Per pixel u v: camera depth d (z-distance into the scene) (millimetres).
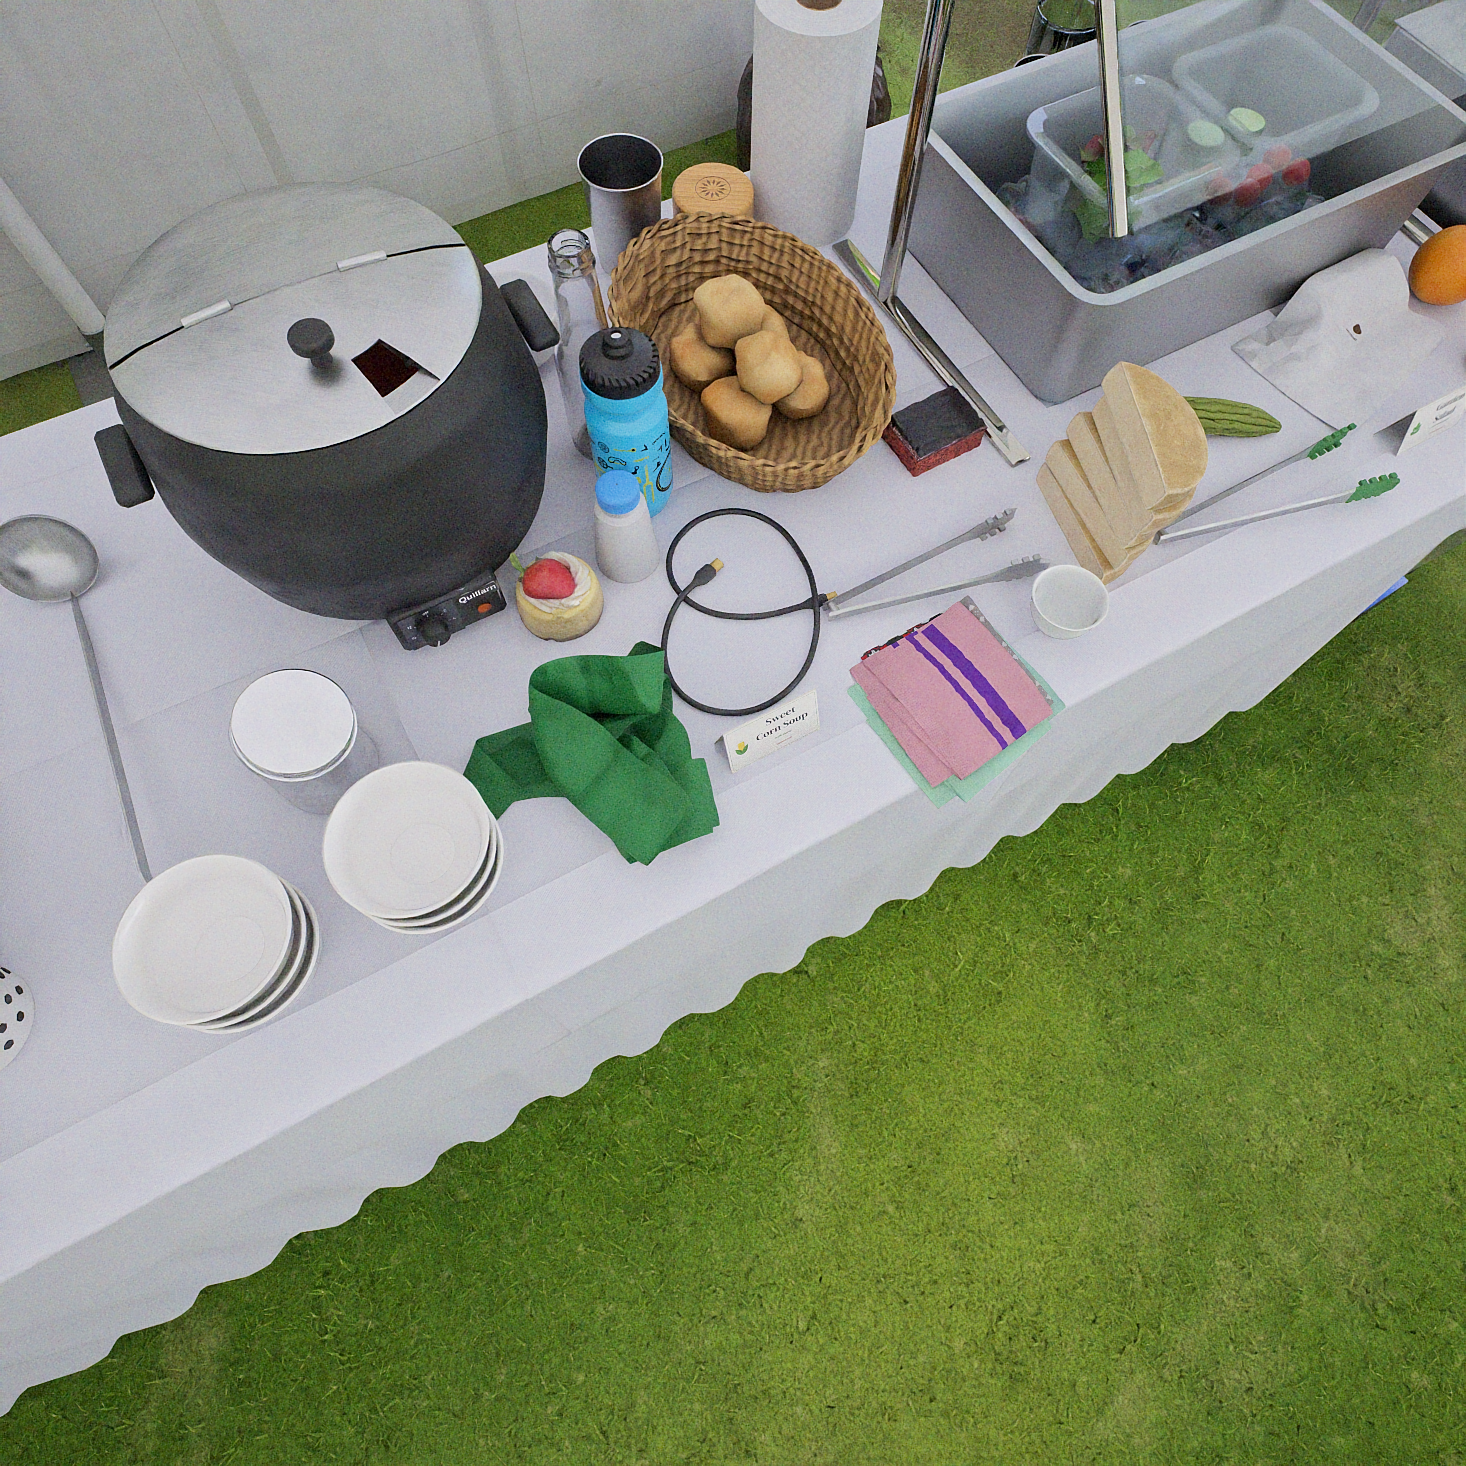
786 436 990
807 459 979
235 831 811
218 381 668
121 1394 1278
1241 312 1054
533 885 797
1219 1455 1277
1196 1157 1426
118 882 791
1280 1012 1515
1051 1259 1367
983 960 1538
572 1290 1339
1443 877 1611
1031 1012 1506
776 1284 1347
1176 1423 1291
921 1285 1345
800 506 961
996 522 942
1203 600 926
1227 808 1653
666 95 2155
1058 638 877
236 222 732
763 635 899
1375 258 1056
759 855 812
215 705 858
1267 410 1025
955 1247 1367
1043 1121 1438
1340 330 1058
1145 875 1601
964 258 1020
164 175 1792
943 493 971
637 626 900
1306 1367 1320
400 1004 756
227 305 685
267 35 1693
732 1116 1435
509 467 777
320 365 671
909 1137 1429
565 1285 1341
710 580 918
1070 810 1630
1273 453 1001
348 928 779
